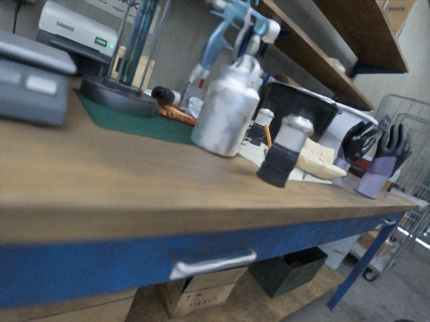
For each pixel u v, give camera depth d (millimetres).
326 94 1623
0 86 204
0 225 126
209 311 881
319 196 438
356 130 842
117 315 601
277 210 297
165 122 505
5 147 169
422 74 2530
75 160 197
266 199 301
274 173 371
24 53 240
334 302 1474
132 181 204
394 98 2347
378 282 2082
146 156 275
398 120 2714
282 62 1262
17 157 164
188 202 210
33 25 654
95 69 659
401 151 636
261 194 312
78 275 217
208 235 301
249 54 398
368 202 602
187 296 769
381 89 2079
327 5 1101
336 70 1093
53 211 141
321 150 803
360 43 1331
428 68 2565
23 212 131
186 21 895
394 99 2359
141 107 447
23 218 132
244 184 324
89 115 336
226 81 386
